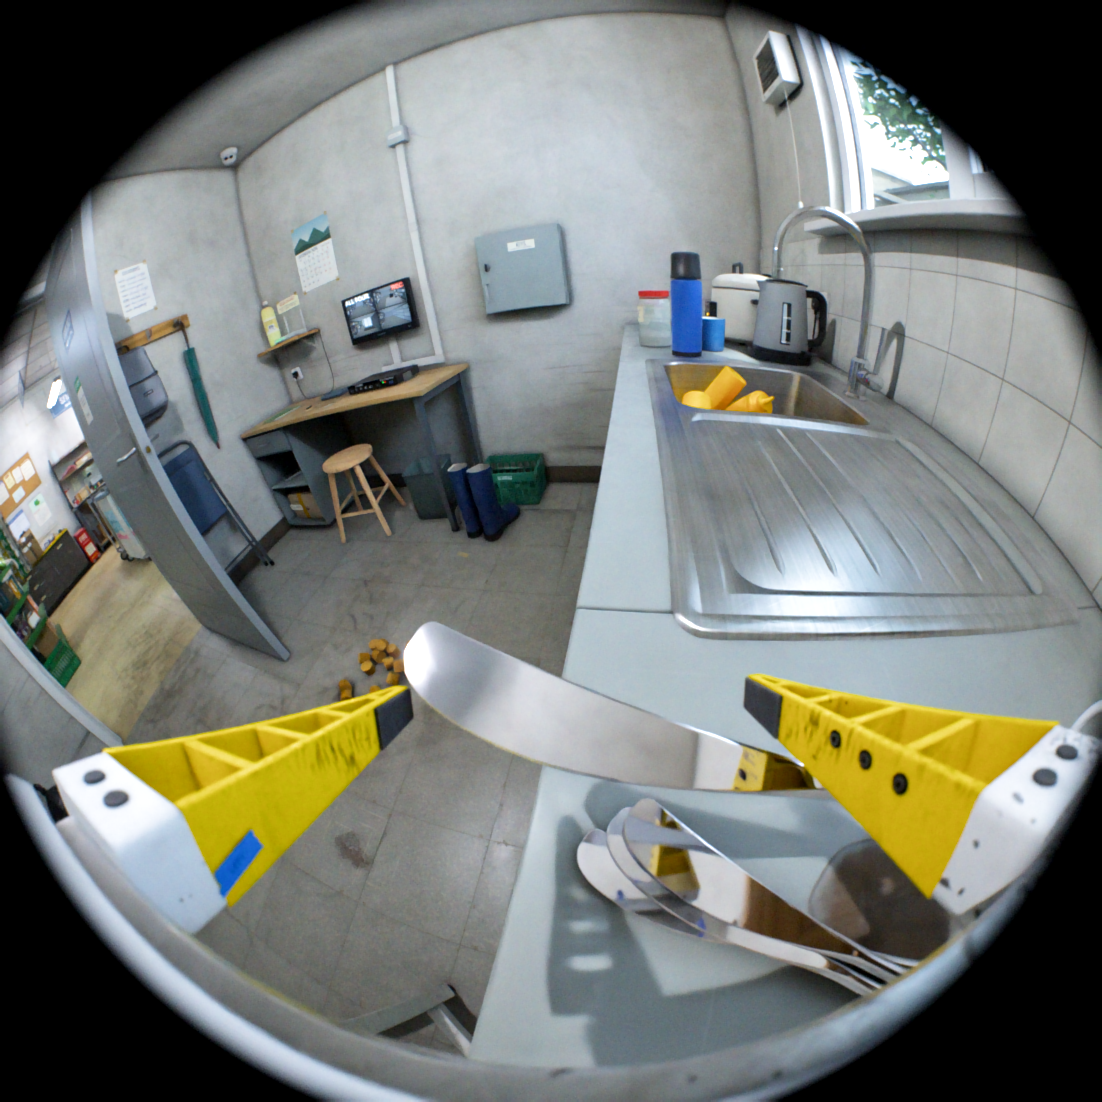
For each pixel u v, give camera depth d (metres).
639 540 0.273
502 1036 0.060
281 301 1.581
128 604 1.803
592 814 0.135
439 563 1.681
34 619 0.980
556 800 0.142
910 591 0.196
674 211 1.093
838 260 0.595
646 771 0.074
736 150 0.811
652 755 0.076
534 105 0.820
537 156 1.011
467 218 1.251
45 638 1.095
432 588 1.553
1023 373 0.181
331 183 1.096
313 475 1.912
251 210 1.139
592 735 0.080
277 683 1.212
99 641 1.482
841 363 0.732
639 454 0.385
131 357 0.830
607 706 0.084
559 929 0.098
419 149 0.996
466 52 0.584
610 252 1.283
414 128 0.909
